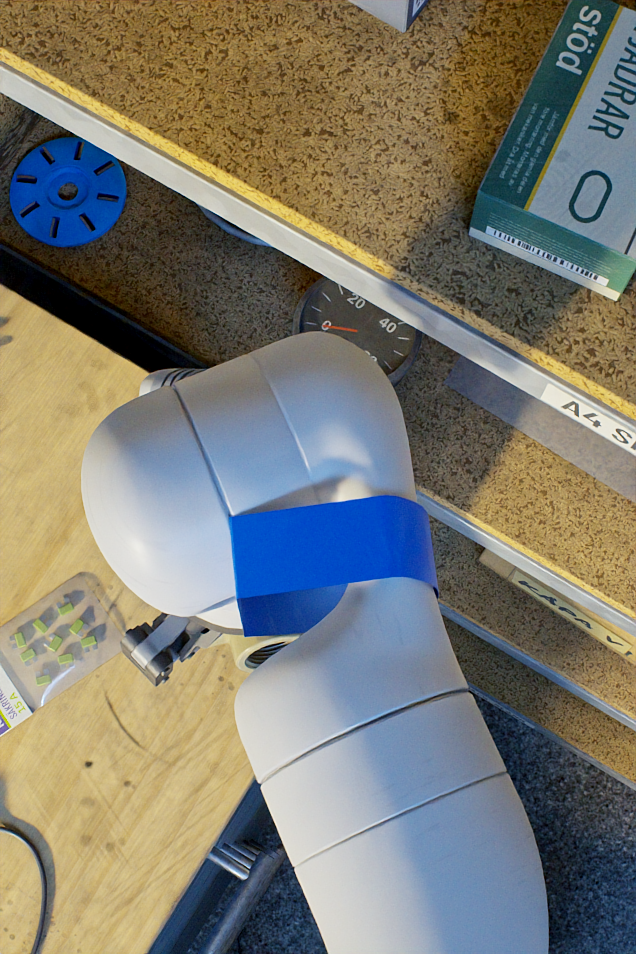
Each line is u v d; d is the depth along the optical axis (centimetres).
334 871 39.9
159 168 74.5
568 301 69.0
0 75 75.3
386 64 72.2
